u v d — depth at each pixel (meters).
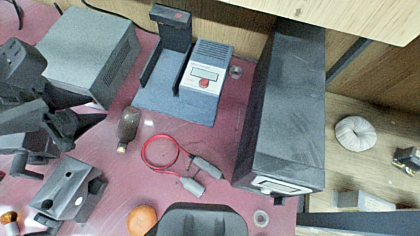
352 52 0.452
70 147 0.274
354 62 0.501
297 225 0.488
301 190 0.277
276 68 0.344
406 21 0.196
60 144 0.269
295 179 0.267
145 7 0.511
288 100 0.318
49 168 0.401
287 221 0.399
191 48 0.516
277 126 0.297
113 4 0.528
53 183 0.299
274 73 0.339
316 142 0.292
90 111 0.459
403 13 0.190
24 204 0.371
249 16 0.463
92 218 0.372
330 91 0.611
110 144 0.432
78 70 0.390
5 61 0.231
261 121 0.298
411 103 0.573
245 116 0.475
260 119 0.303
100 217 0.373
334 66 0.514
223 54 0.465
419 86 0.516
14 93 0.254
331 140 0.539
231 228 0.102
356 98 0.610
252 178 0.300
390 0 0.184
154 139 0.445
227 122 0.478
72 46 0.413
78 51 0.409
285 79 0.336
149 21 0.548
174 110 0.466
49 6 0.583
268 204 0.409
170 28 0.473
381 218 0.277
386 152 0.539
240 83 0.529
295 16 0.218
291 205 0.412
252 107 0.408
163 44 0.526
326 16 0.210
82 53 0.408
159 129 0.456
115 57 0.433
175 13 0.421
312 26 0.397
